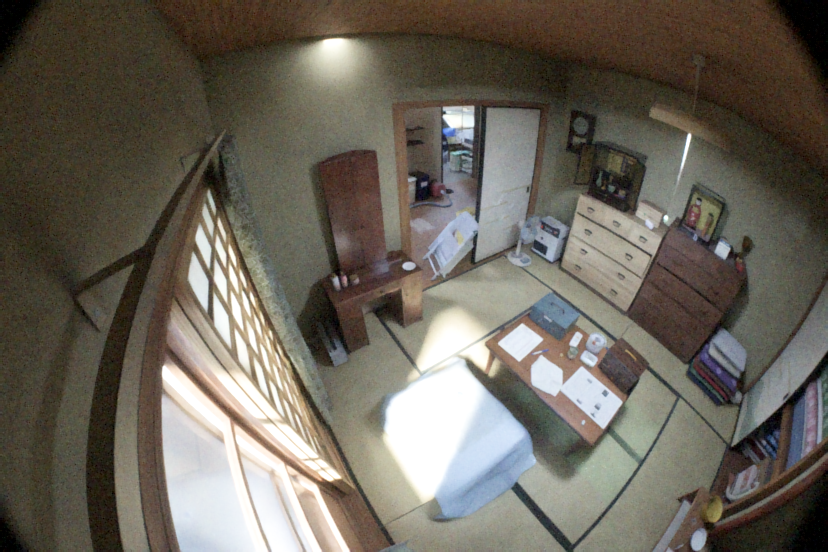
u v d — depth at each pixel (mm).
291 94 1475
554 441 1761
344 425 1996
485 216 3102
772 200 936
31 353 61
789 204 747
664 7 295
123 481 50
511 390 2149
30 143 55
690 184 1772
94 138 163
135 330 107
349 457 1797
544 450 1722
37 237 81
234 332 728
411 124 4424
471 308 2896
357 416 2055
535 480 1560
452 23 1240
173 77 513
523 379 1783
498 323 2717
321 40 1342
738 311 1557
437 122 4633
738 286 1319
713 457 1185
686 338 1945
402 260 2527
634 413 1781
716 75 545
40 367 66
